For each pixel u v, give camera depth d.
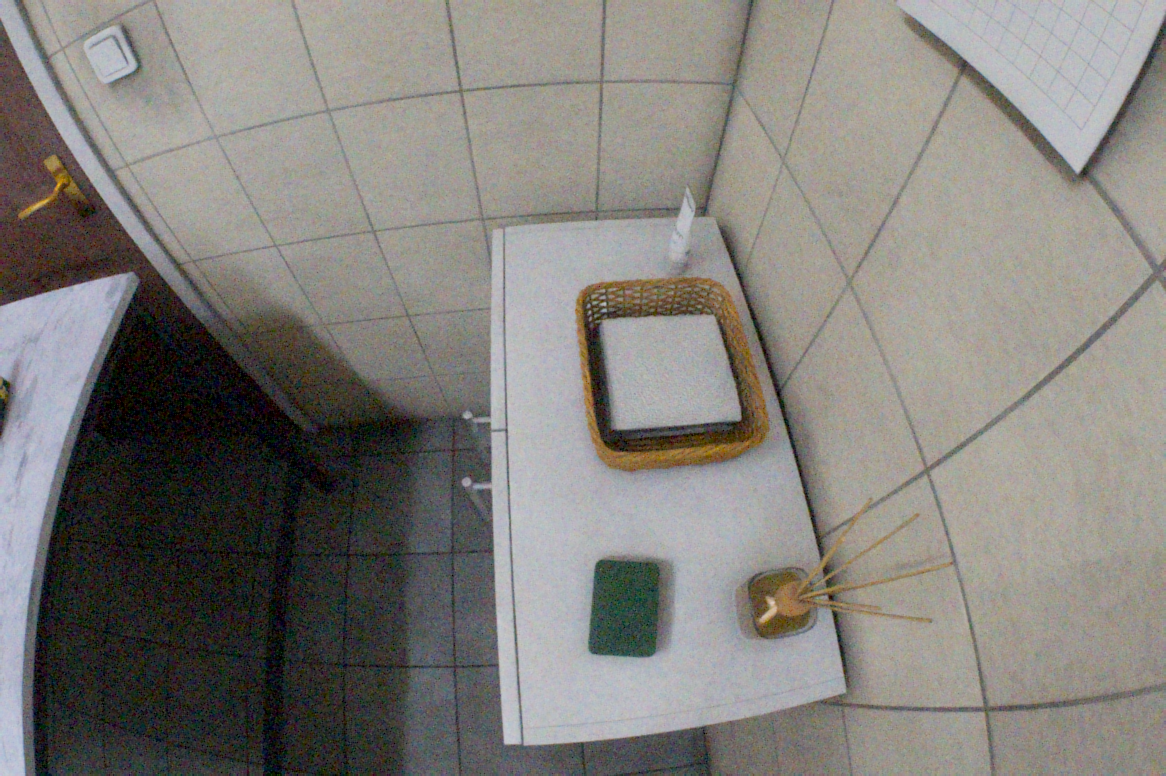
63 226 0.678
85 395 0.518
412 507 1.358
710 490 0.561
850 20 0.366
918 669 0.348
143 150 0.609
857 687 0.444
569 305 0.697
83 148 0.551
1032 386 0.246
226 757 0.963
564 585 0.509
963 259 0.300
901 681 0.370
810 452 0.569
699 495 0.559
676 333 0.607
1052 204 0.211
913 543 0.374
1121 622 0.158
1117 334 0.177
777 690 0.446
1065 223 0.204
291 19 0.508
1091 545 0.192
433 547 1.302
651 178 0.814
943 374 0.335
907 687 0.360
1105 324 0.185
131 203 0.684
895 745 0.360
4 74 0.381
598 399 0.613
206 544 1.274
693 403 0.558
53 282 0.796
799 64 0.477
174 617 1.151
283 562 1.060
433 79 0.625
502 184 0.801
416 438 1.466
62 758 0.826
